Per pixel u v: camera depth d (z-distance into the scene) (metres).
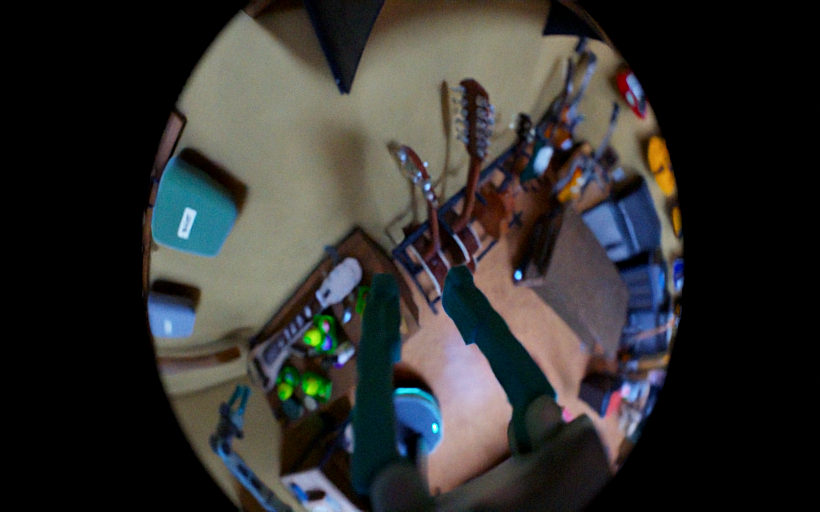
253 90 0.120
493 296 1.288
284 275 0.494
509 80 0.477
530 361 0.066
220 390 0.478
